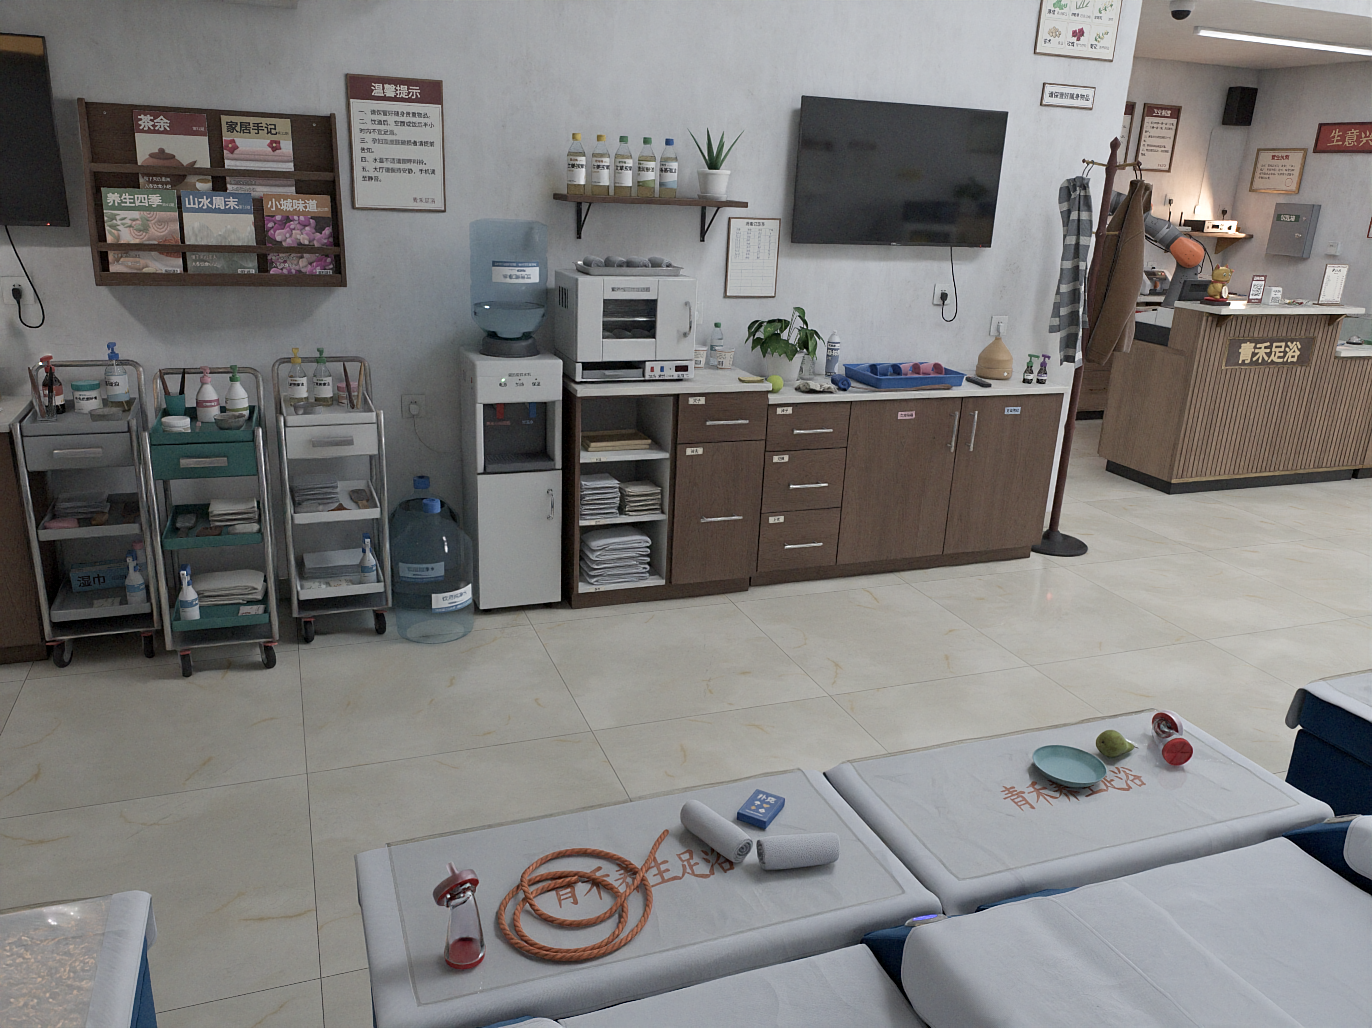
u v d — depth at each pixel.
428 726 3.114
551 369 3.682
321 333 3.733
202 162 3.404
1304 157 7.411
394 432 3.931
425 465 4.011
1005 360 4.531
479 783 2.840
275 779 2.814
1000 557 4.717
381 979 1.553
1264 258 7.789
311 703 3.213
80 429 3.157
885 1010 1.523
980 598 4.279
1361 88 7.011
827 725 3.227
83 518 3.408
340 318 3.740
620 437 4.010
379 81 3.545
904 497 4.360
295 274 3.506
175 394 3.354
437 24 3.563
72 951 1.577
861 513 4.308
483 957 1.590
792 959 1.694
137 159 3.362
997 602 4.246
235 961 2.176
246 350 3.661
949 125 4.289
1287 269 7.618
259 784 2.789
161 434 3.080
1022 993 1.407
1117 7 4.465
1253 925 1.739
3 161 3.193
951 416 4.320
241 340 3.646
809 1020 1.495
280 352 3.703
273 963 2.175
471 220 3.798
